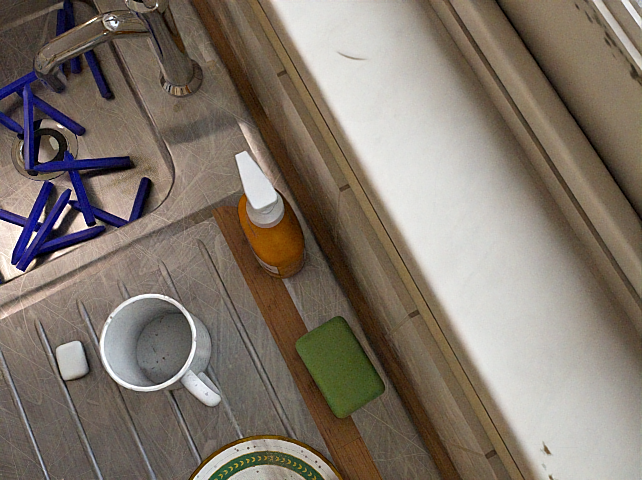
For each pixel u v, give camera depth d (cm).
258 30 51.0
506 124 41.7
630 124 33.9
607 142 36.5
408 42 43.2
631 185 36.3
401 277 45.5
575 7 33.6
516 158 41.2
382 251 46.5
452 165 41.0
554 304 38.8
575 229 39.7
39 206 81.5
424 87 42.4
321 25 43.6
